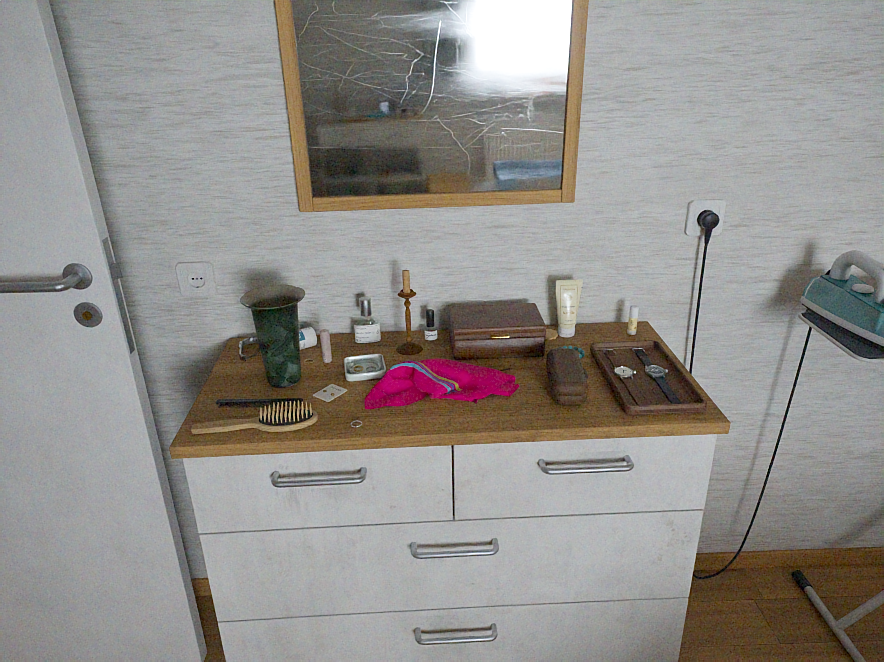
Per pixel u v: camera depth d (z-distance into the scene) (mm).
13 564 1543
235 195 1439
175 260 1495
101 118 1363
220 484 1229
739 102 1403
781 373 1687
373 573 1337
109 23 1292
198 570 1877
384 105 1363
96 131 1373
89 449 1413
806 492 1851
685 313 1605
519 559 1338
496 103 1370
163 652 1669
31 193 1184
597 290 1569
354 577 1339
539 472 1249
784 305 1607
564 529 1310
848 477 1834
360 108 1363
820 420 1752
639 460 1247
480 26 1309
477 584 1361
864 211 1516
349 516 1274
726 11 1330
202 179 1422
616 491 1276
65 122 1134
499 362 1429
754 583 1898
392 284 1541
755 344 1648
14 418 1379
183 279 1503
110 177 1413
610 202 1481
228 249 1489
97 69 1325
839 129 1437
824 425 1759
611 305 1587
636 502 1289
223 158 1405
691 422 1203
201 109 1363
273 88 1352
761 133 1432
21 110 1126
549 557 1339
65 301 1271
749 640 1729
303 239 1486
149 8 1284
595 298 1578
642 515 1303
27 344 1308
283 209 1456
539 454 1232
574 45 1322
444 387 1295
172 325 1561
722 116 1414
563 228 1501
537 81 1356
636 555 1346
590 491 1273
